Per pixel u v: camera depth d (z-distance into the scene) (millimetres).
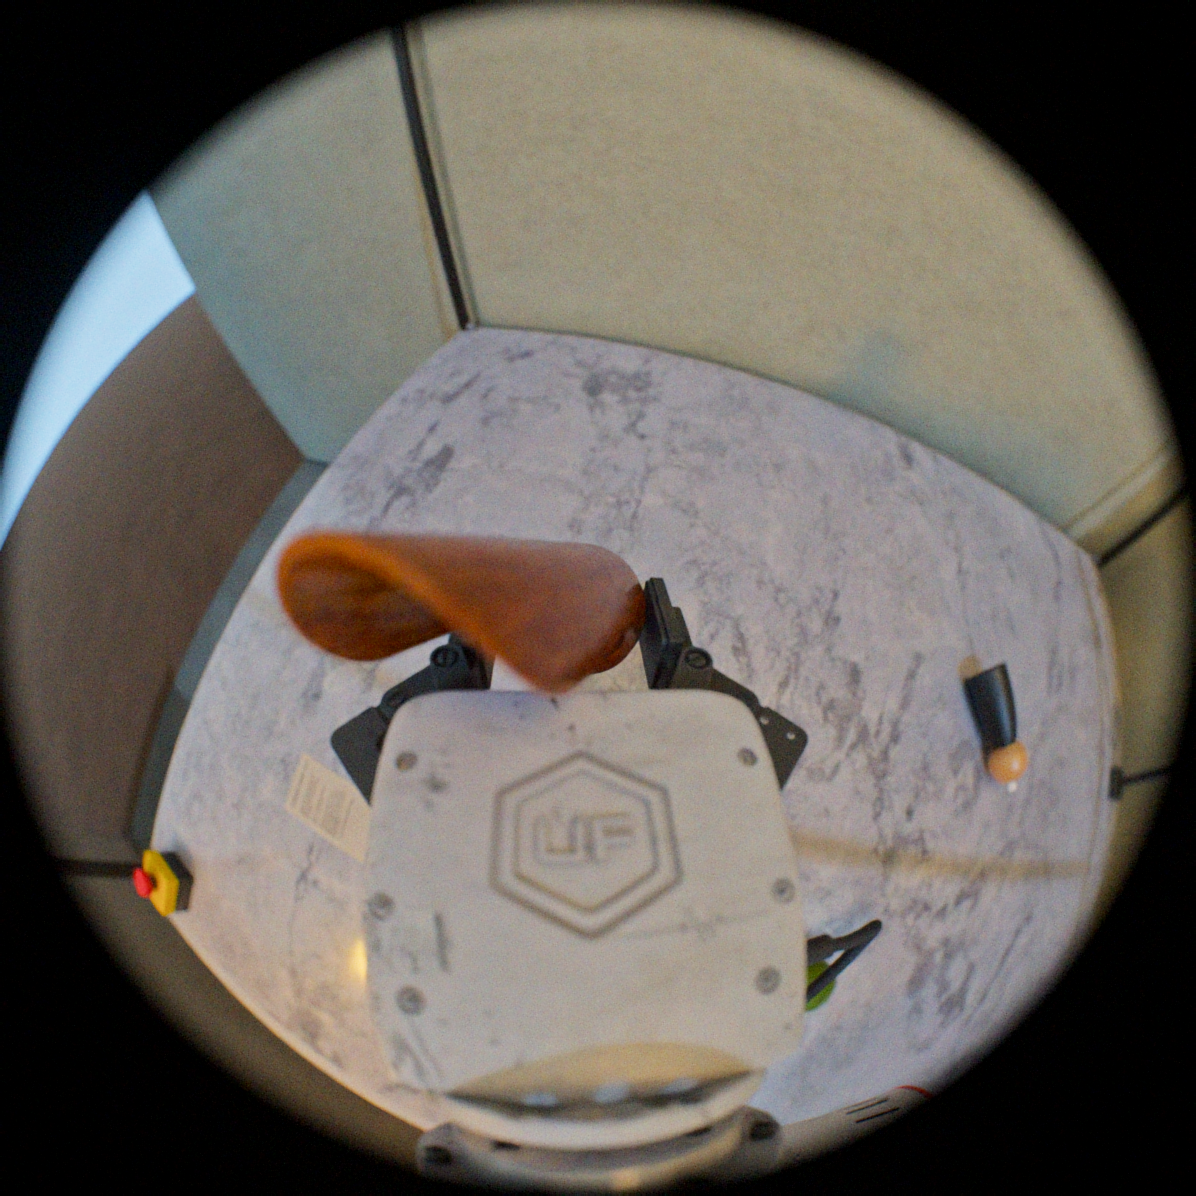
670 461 519
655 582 163
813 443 535
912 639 398
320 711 388
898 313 415
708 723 97
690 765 88
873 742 352
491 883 64
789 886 66
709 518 477
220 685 399
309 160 359
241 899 276
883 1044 177
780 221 382
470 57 201
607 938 56
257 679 404
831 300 459
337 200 471
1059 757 295
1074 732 304
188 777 339
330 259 627
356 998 240
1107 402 239
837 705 373
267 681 403
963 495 496
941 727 349
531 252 567
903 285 370
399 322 796
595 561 121
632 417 559
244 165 316
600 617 96
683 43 158
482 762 84
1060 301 199
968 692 362
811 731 364
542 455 531
